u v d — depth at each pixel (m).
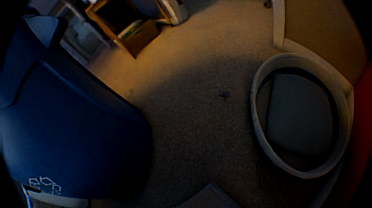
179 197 0.391
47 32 0.104
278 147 0.322
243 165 0.360
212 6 1.045
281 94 0.332
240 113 0.448
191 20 1.012
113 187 0.333
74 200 0.419
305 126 0.243
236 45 0.615
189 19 1.045
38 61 0.105
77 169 0.209
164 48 0.918
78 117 0.242
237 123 0.437
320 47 0.237
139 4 1.126
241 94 0.480
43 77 0.133
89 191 0.245
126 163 0.386
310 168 0.215
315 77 0.295
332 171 0.130
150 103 0.682
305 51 0.338
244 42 0.601
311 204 0.133
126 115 0.447
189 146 0.477
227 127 0.447
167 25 1.193
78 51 2.967
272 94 0.369
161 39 1.041
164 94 0.666
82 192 0.222
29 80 0.084
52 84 0.166
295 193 0.214
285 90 0.325
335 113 0.200
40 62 0.114
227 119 0.461
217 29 0.763
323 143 0.186
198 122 0.508
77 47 2.858
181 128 0.529
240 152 0.385
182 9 0.943
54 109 0.168
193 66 0.672
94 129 0.289
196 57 0.698
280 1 0.247
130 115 0.506
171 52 0.841
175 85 0.661
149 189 0.452
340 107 0.166
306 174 0.162
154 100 0.679
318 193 0.139
